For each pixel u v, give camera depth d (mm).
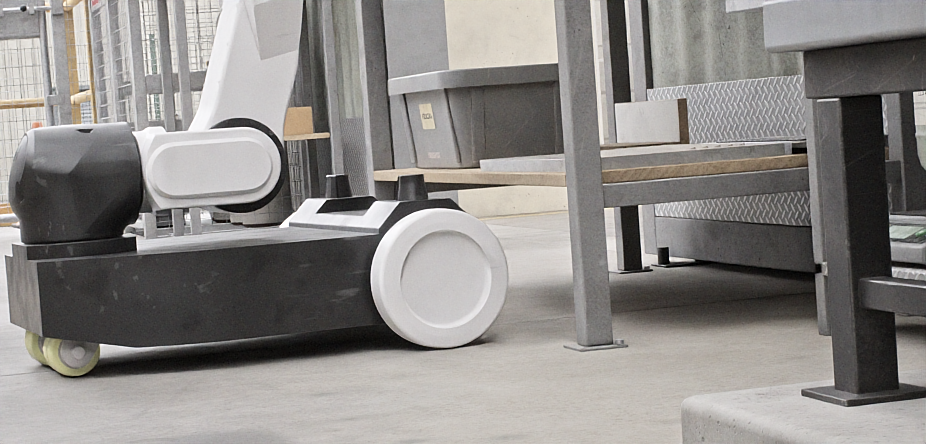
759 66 3553
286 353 2906
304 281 2794
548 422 2076
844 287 1590
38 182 2817
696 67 3816
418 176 2889
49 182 2818
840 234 1589
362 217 2936
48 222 2825
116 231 2869
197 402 2435
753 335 2712
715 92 3715
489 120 3363
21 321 2907
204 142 2870
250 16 2927
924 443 1378
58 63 7756
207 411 2348
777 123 3473
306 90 6738
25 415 2429
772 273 3652
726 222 3717
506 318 3183
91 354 2783
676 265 3948
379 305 2795
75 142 2843
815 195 2641
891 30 1424
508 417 2130
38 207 2829
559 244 4899
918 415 1497
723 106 3686
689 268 3897
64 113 7768
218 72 2948
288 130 6410
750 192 2750
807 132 2648
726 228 3719
